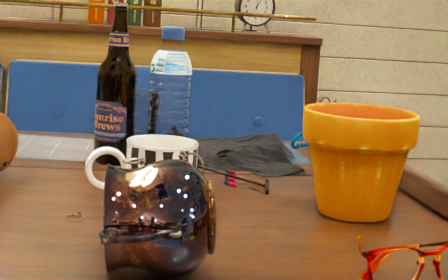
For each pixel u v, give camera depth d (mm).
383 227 853
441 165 2157
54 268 657
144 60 1765
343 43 2107
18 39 1714
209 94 1700
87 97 1650
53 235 750
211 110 1693
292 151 1290
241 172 1102
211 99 1698
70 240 739
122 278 647
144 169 654
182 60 1093
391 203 881
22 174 993
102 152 898
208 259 714
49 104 1632
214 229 636
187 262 626
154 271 636
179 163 655
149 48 1765
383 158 846
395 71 2136
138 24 1804
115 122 1077
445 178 2157
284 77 1739
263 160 1159
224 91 1707
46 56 1727
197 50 1783
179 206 618
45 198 886
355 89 2118
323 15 2095
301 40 1807
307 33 2089
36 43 1721
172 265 624
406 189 1017
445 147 2161
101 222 809
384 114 953
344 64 2110
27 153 1118
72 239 743
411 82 2145
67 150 1163
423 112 2154
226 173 1020
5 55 1712
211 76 1710
